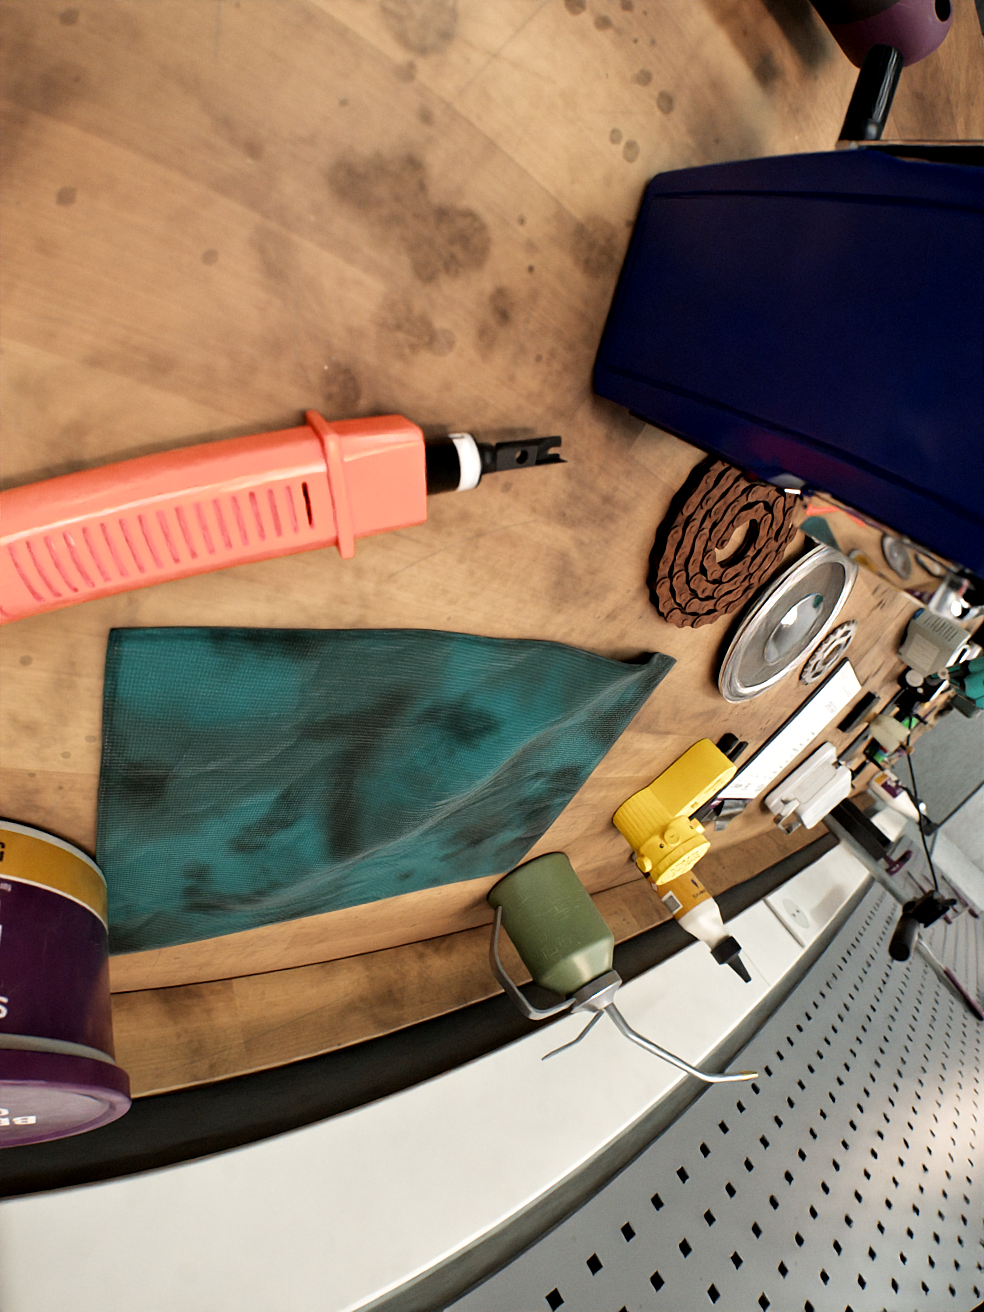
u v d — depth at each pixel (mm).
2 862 122
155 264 78
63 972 117
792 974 591
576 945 312
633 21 78
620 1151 303
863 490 79
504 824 292
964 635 444
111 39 50
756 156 111
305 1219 167
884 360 71
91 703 129
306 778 188
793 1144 342
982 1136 422
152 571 93
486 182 94
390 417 112
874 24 69
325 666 159
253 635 139
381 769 203
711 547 209
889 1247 266
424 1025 331
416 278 102
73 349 80
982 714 2067
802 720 476
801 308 81
